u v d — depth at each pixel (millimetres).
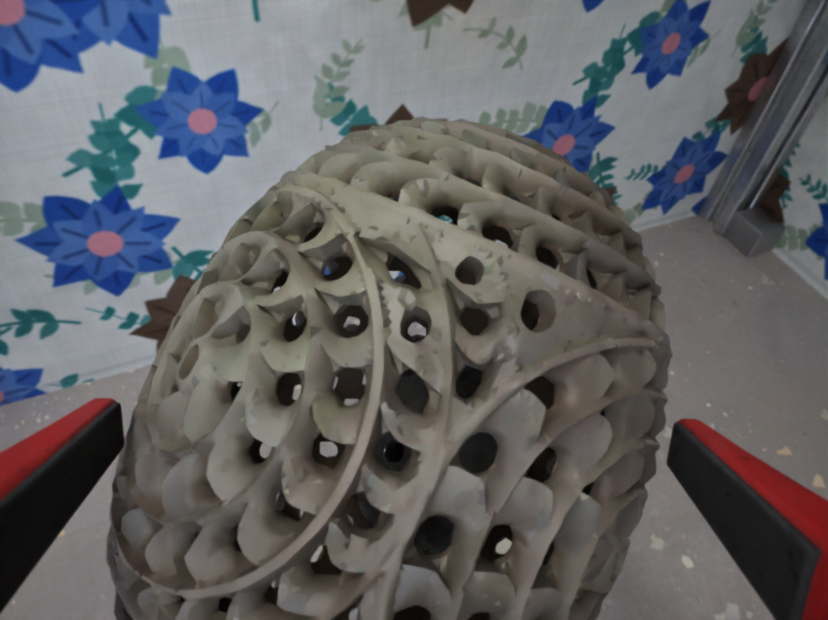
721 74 575
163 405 97
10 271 430
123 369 539
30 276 439
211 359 93
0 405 513
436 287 86
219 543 87
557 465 90
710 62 558
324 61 411
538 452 84
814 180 628
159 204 439
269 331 91
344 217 91
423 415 84
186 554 86
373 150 101
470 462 130
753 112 628
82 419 95
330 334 86
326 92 428
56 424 93
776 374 578
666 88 559
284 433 84
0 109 354
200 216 459
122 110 382
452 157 98
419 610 152
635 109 562
